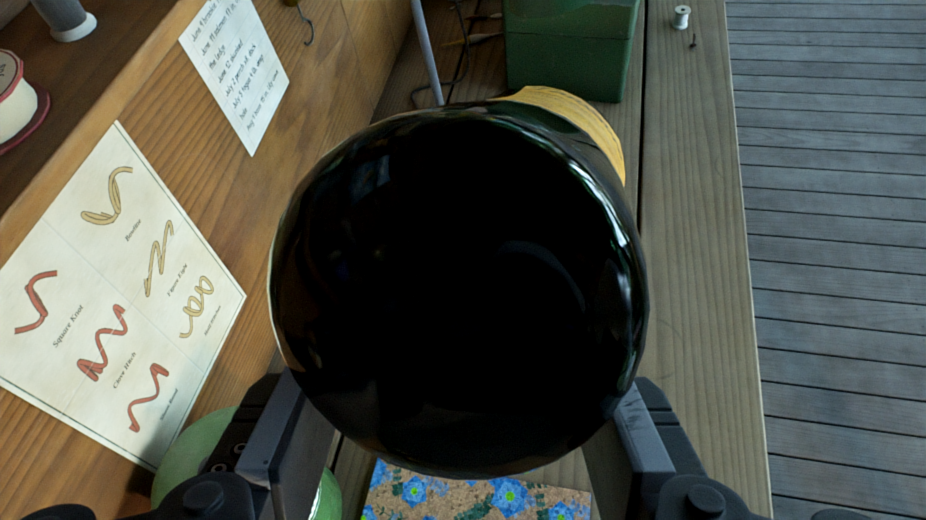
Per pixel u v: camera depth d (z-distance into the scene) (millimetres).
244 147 622
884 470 1295
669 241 764
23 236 271
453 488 609
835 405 1383
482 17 1092
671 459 96
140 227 487
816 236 1660
